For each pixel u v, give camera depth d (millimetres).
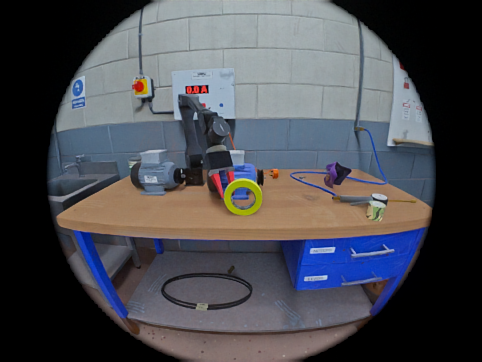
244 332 762
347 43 877
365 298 853
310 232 496
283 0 816
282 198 684
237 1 825
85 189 848
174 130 1057
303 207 609
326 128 1036
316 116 1016
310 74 945
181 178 749
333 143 1063
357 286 946
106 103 1005
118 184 854
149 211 588
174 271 1112
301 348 782
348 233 496
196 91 883
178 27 873
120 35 873
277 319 802
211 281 1044
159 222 522
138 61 930
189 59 931
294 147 1076
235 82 969
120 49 903
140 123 1045
